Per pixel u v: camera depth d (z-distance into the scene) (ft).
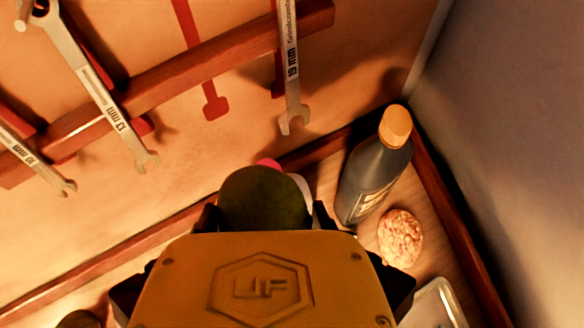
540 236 1.266
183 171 1.339
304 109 1.138
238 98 1.142
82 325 1.443
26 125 0.745
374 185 1.309
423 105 1.894
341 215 1.722
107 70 0.765
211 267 0.374
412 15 1.213
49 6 0.541
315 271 0.370
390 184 1.435
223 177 1.559
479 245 1.744
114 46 0.724
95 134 0.819
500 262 1.592
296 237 0.445
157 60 0.830
